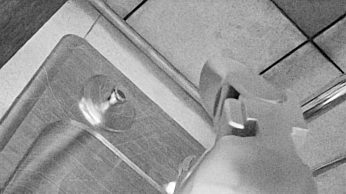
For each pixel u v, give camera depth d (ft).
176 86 2.708
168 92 2.656
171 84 2.693
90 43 2.495
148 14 2.585
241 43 2.549
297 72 2.555
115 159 2.323
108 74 2.465
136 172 2.334
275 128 0.754
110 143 2.301
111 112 2.339
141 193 2.383
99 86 2.365
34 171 2.417
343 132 2.659
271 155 0.670
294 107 0.824
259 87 0.863
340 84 2.074
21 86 2.175
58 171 2.414
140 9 2.581
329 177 2.810
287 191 0.621
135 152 2.358
